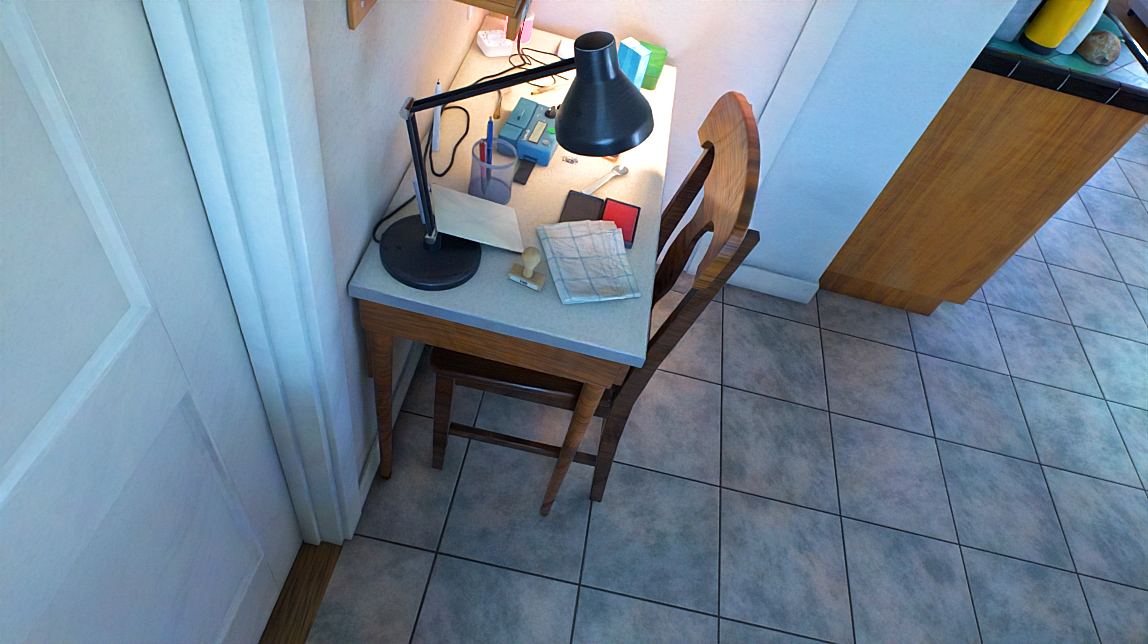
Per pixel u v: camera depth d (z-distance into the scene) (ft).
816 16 5.365
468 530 5.353
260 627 4.526
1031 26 5.762
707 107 6.133
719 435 6.397
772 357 7.150
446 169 4.240
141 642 2.984
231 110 2.195
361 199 3.455
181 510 3.039
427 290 3.623
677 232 7.291
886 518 6.201
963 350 7.810
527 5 2.757
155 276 2.312
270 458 3.885
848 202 6.697
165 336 2.468
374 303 3.706
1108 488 6.958
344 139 2.998
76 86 1.760
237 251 2.657
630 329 3.749
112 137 1.937
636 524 5.670
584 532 5.536
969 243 7.173
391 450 5.152
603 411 4.713
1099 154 6.223
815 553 5.838
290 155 2.373
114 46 1.859
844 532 6.023
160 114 2.125
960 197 6.770
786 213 6.908
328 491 4.371
